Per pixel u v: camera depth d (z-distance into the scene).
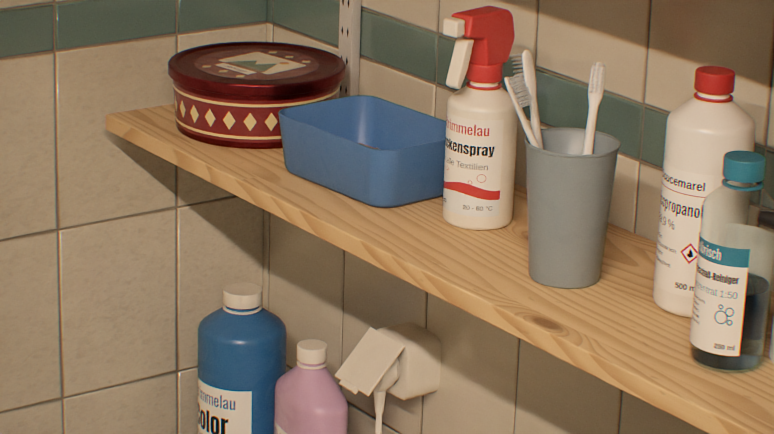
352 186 1.882
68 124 2.184
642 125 1.821
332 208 1.867
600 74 1.707
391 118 1.997
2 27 2.101
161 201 2.286
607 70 1.844
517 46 1.944
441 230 1.818
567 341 1.576
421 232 1.811
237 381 2.235
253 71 2.063
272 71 2.065
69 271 2.238
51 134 2.175
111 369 2.309
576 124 1.892
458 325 2.100
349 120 2.017
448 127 1.807
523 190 1.937
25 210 2.182
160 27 2.219
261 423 2.259
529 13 1.921
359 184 1.872
